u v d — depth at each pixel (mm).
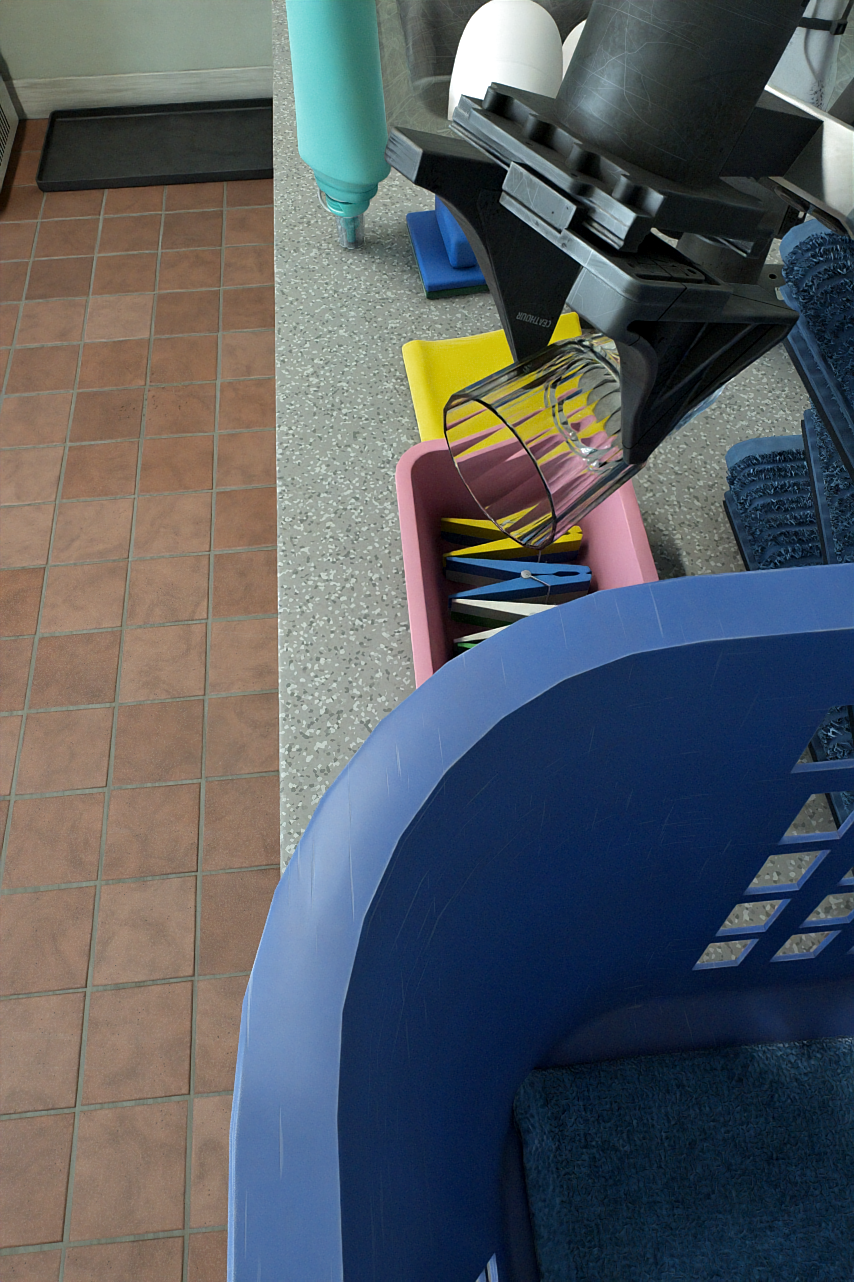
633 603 191
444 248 657
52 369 1910
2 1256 1101
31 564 1644
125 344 1949
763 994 398
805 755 462
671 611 190
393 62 815
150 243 2131
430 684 181
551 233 245
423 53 1092
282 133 761
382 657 494
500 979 269
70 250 2120
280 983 151
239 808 1398
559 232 244
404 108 775
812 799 450
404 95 786
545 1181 352
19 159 2314
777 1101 367
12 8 2191
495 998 273
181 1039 1226
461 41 808
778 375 606
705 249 579
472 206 303
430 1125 218
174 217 2183
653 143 249
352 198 628
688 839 264
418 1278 181
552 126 254
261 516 1698
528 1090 365
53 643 1556
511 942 260
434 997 212
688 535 536
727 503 538
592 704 192
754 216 276
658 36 234
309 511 547
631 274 231
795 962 376
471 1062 269
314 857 163
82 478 1751
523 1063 353
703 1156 358
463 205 300
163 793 1411
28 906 1322
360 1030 158
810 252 403
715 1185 353
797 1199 350
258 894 1328
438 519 523
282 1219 134
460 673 182
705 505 548
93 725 1474
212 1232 1112
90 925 1307
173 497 1725
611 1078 370
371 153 593
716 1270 339
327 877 161
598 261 236
